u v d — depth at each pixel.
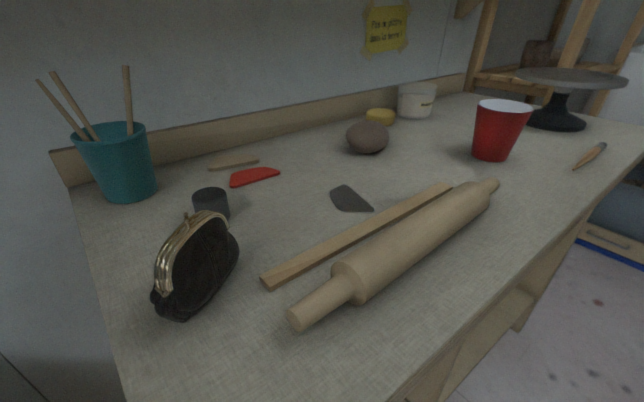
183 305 0.264
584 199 0.479
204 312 0.299
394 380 0.245
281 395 0.235
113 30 0.466
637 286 1.404
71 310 0.612
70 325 0.624
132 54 0.493
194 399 0.232
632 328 1.219
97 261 0.358
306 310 0.261
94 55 0.465
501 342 1.165
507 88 1.033
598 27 1.709
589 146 0.664
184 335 0.278
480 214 0.443
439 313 0.299
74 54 0.451
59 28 0.430
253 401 0.231
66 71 0.454
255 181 0.521
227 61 0.587
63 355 0.643
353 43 0.748
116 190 0.446
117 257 0.364
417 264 0.356
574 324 1.233
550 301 1.330
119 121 0.470
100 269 0.347
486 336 0.959
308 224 0.421
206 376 0.247
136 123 0.469
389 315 0.297
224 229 0.317
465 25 0.984
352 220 0.429
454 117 0.837
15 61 0.418
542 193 0.494
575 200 0.476
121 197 0.454
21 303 0.552
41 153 0.478
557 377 1.055
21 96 0.437
